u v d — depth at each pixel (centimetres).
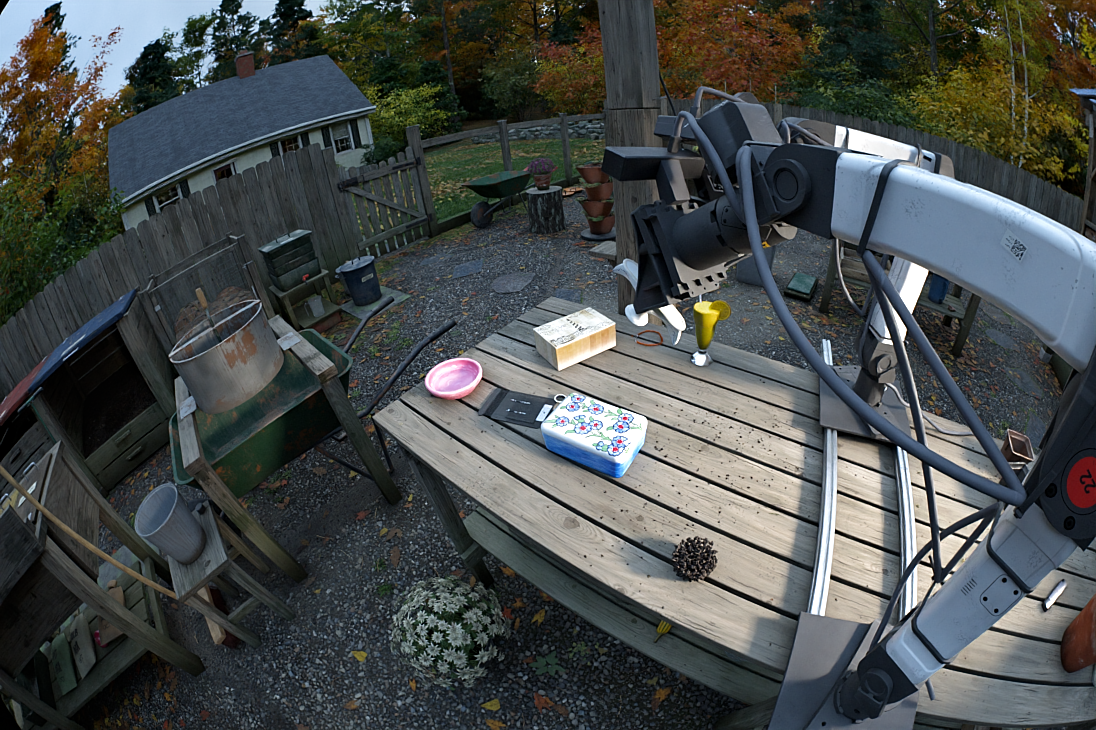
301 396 160.0
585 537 51.9
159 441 181.9
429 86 2314.0
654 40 66.0
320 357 120.9
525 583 121.1
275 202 306.2
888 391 62.5
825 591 36.8
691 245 34.3
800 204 21.4
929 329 211.7
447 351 248.6
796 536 46.3
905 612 30.3
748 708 58.7
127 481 154.9
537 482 60.9
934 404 156.6
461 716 83.0
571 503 57.0
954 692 18.7
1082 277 5.7
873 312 53.8
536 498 58.3
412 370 235.0
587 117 634.8
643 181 79.7
